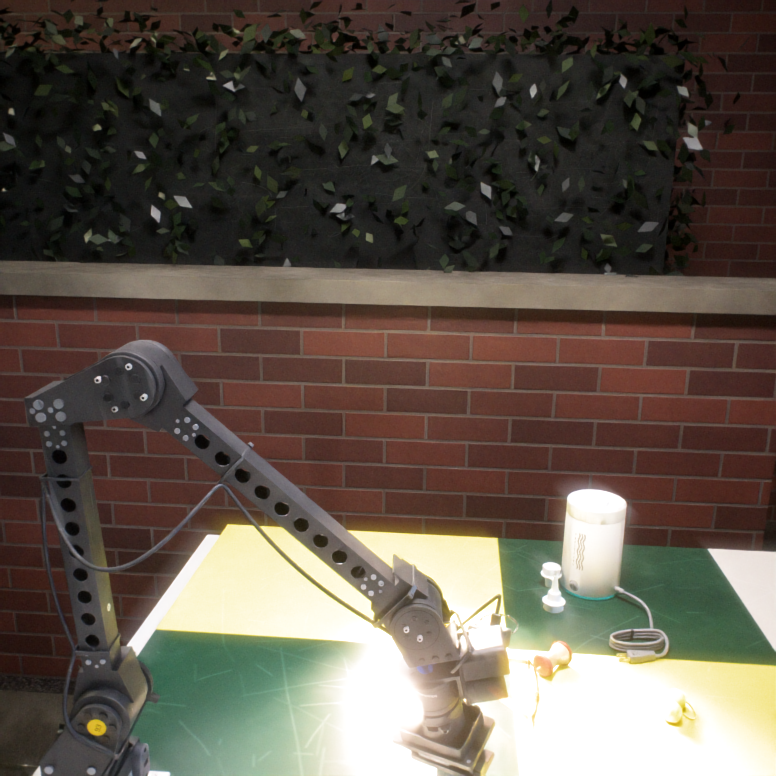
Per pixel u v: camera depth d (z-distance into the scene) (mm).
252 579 1511
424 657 839
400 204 2264
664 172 2185
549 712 1144
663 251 2241
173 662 1249
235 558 1593
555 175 2210
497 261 2285
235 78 2192
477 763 887
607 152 2183
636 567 1580
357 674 1225
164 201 2316
